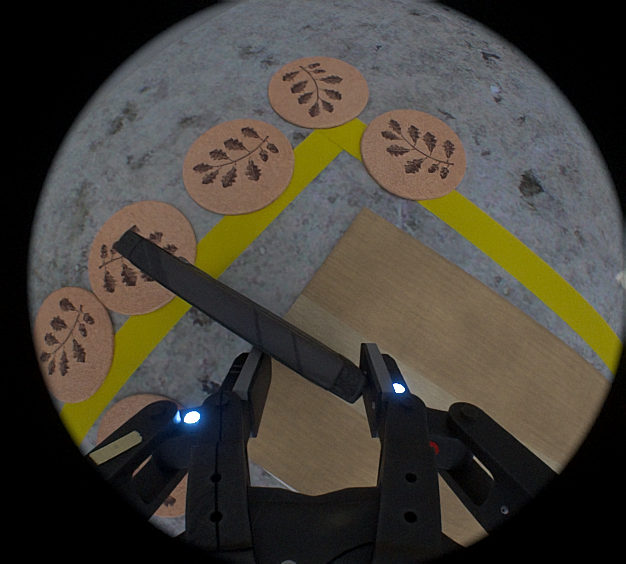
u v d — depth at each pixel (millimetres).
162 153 227
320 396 185
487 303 203
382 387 91
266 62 254
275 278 206
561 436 182
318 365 99
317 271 204
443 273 207
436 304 202
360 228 213
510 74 267
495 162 237
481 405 187
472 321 200
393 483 51
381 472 61
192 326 197
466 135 242
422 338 196
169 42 358
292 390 185
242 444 61
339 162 230
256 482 175
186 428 74
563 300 210
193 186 215
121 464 53
